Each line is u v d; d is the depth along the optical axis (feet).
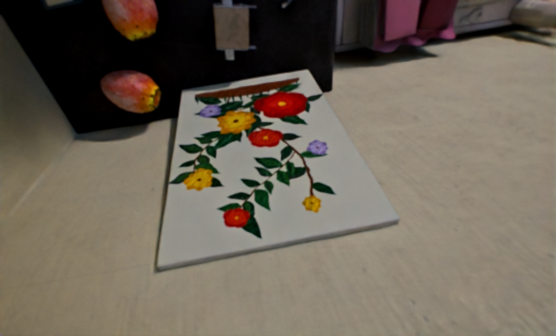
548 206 0.725
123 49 1.203
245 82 1.340
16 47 1.113
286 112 1.119
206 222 0.761
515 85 1.309
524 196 0.761
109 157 1.189
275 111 1.132
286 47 1.304
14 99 1.057
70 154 1.250
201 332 0.568
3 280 0.729
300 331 0.549
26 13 1.075
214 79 1.343
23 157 1.050
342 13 1.702
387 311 0.561
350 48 1.841
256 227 0.735
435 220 0.730
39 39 1.133
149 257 0.736
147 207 0.899
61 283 0.701
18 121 1.057
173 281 0.670
